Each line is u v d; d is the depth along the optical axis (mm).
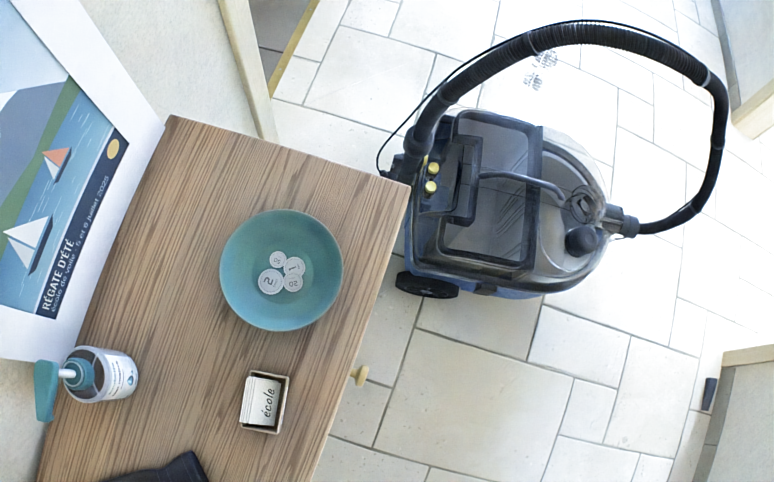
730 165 1443
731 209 1398
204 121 749
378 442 1244
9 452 440
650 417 1231
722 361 1255
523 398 1264
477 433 1244
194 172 575
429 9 1583
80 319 525
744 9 1366
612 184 1420
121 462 491
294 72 1516
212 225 558
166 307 535
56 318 475
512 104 1486
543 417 1249
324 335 527
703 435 1201
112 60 434
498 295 1215
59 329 485
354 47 1539
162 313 534
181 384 514
